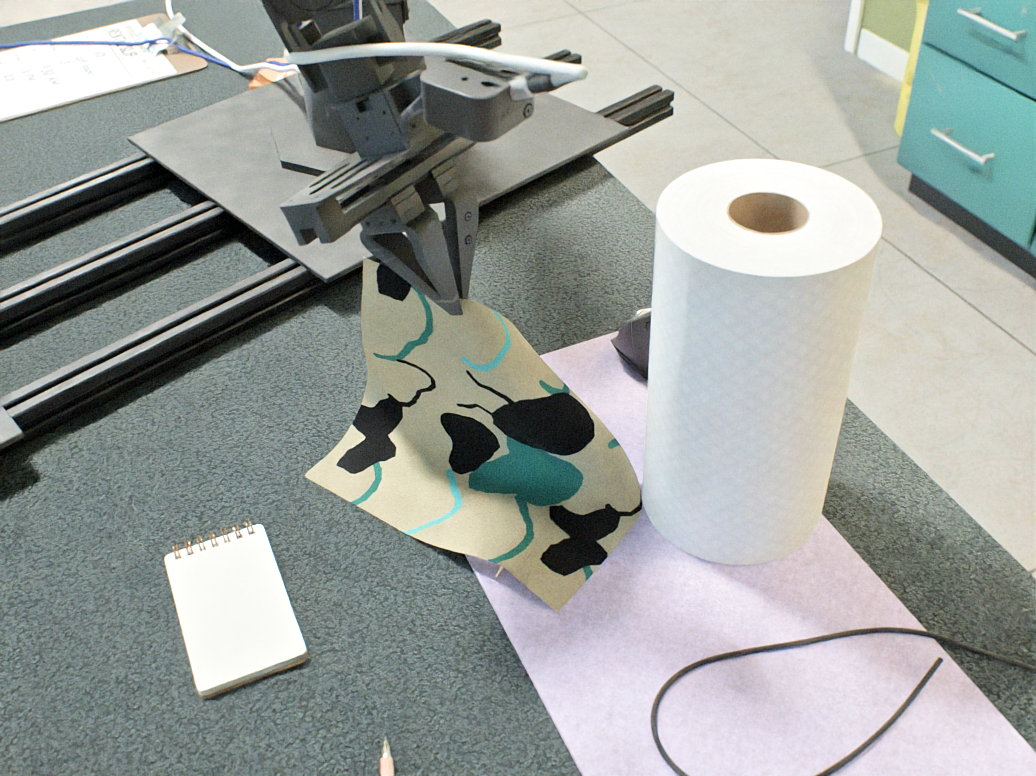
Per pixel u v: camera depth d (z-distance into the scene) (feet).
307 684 2.096
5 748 2.009
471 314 2.161
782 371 1.910
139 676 2.125
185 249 3.282
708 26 11.087
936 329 7.049
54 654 2.173
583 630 2.155
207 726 2.032
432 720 2.024
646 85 10.057
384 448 2.581
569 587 2.227
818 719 1.976
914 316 7.167
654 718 1.981
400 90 1.867
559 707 2.021
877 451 2.525
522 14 11.543
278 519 2.439
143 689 2.101
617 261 3.182
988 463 6.085
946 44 7.264
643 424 2.615
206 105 4.131
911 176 8.322
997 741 1.922
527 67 1.687
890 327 7.086
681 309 1.925
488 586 2.252
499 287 3.105
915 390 6.594
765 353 1.884
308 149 3.495
